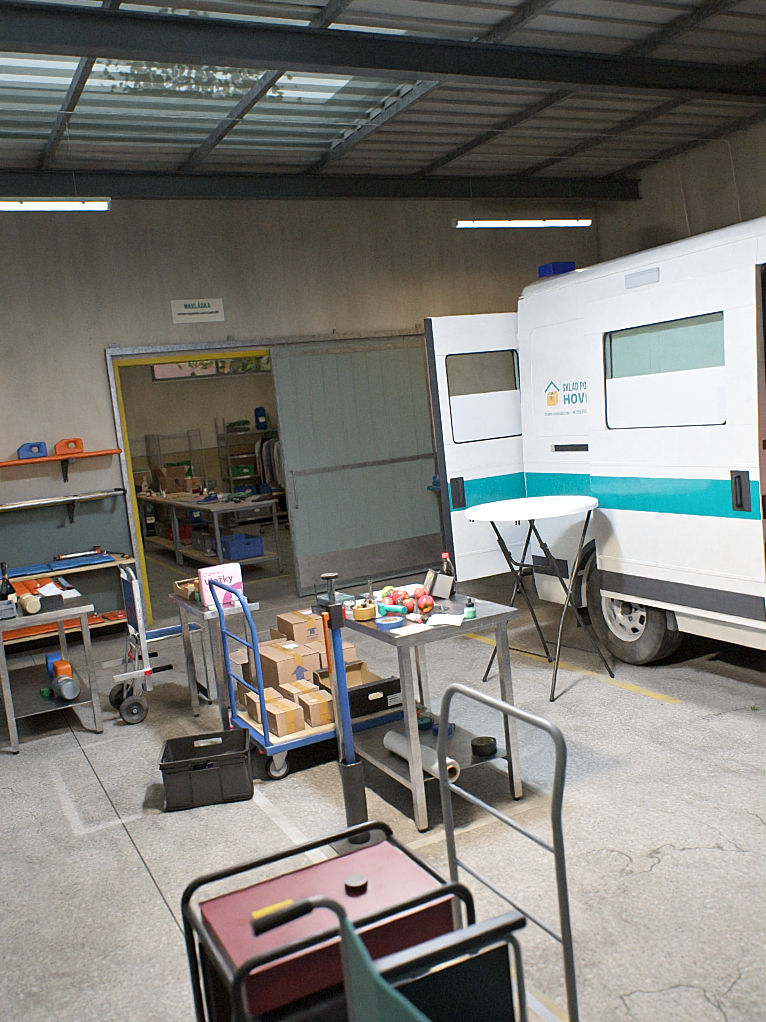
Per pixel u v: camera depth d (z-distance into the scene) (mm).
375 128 7077
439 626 3790
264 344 8814
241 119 6494
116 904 3532
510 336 6443
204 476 15488
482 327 6337
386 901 2184
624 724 4829
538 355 6226
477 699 2497
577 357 5863
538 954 2935
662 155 9068
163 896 3554
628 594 5560
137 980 3026
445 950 1772
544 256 10288
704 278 4765
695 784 4033
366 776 4507
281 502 16906
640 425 5310
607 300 5440
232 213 8682
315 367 9064
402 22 5344
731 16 5784
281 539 13706
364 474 9362
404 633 3732
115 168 7747
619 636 5904
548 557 5404
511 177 9145
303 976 2010
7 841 4202
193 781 4337
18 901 3636
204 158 7629
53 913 3515
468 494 6358
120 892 3621
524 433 6453
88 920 3436
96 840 4113
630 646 5785
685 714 4879
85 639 5515
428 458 9687
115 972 3084
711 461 4832
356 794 3771
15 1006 2956
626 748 4510
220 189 7907
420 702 4749
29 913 3534
